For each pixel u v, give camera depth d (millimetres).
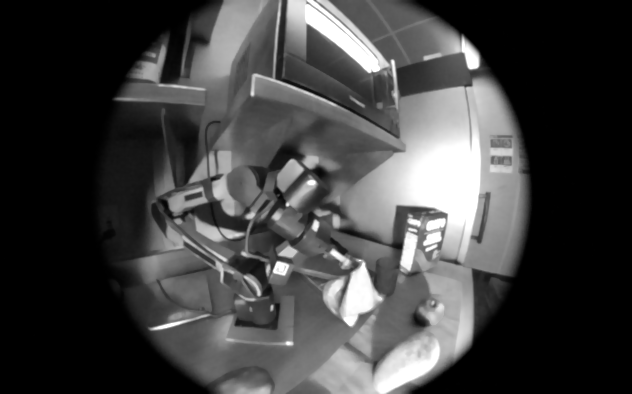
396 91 389
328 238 258
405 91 579
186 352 181
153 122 241
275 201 273
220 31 400
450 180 503
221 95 472
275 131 271
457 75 395
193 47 356
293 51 192
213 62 422
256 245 615
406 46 1046
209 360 180
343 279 400
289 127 237
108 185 267
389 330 259
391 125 462
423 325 244
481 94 1045
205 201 264
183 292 328
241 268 252
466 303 268
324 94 247
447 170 508
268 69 221
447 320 240
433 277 409
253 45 273
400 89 594
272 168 660
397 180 682
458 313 248
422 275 432
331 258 284
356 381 162
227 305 335
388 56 1253
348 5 714
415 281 410
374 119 375
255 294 248
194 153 447
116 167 280
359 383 157
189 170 443
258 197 235
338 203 995
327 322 303
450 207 511
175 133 346
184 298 307
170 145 301
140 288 305
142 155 333
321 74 236
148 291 306
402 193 669
